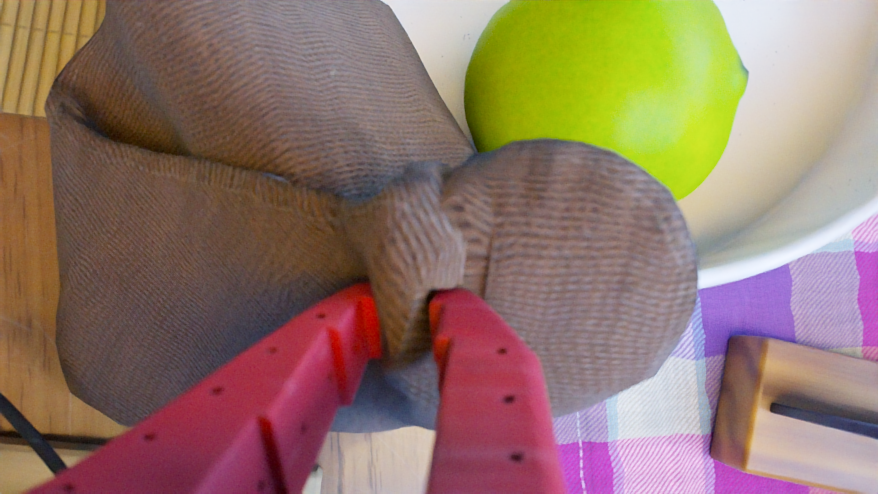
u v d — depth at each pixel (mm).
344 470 227
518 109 183
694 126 176
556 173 115
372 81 181
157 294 182
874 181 197
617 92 171
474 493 75
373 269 112
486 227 117
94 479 79
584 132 175
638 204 113
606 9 174
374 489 228
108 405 204
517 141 122
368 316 116
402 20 232
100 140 179
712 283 179
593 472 235
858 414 224
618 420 238
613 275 118
